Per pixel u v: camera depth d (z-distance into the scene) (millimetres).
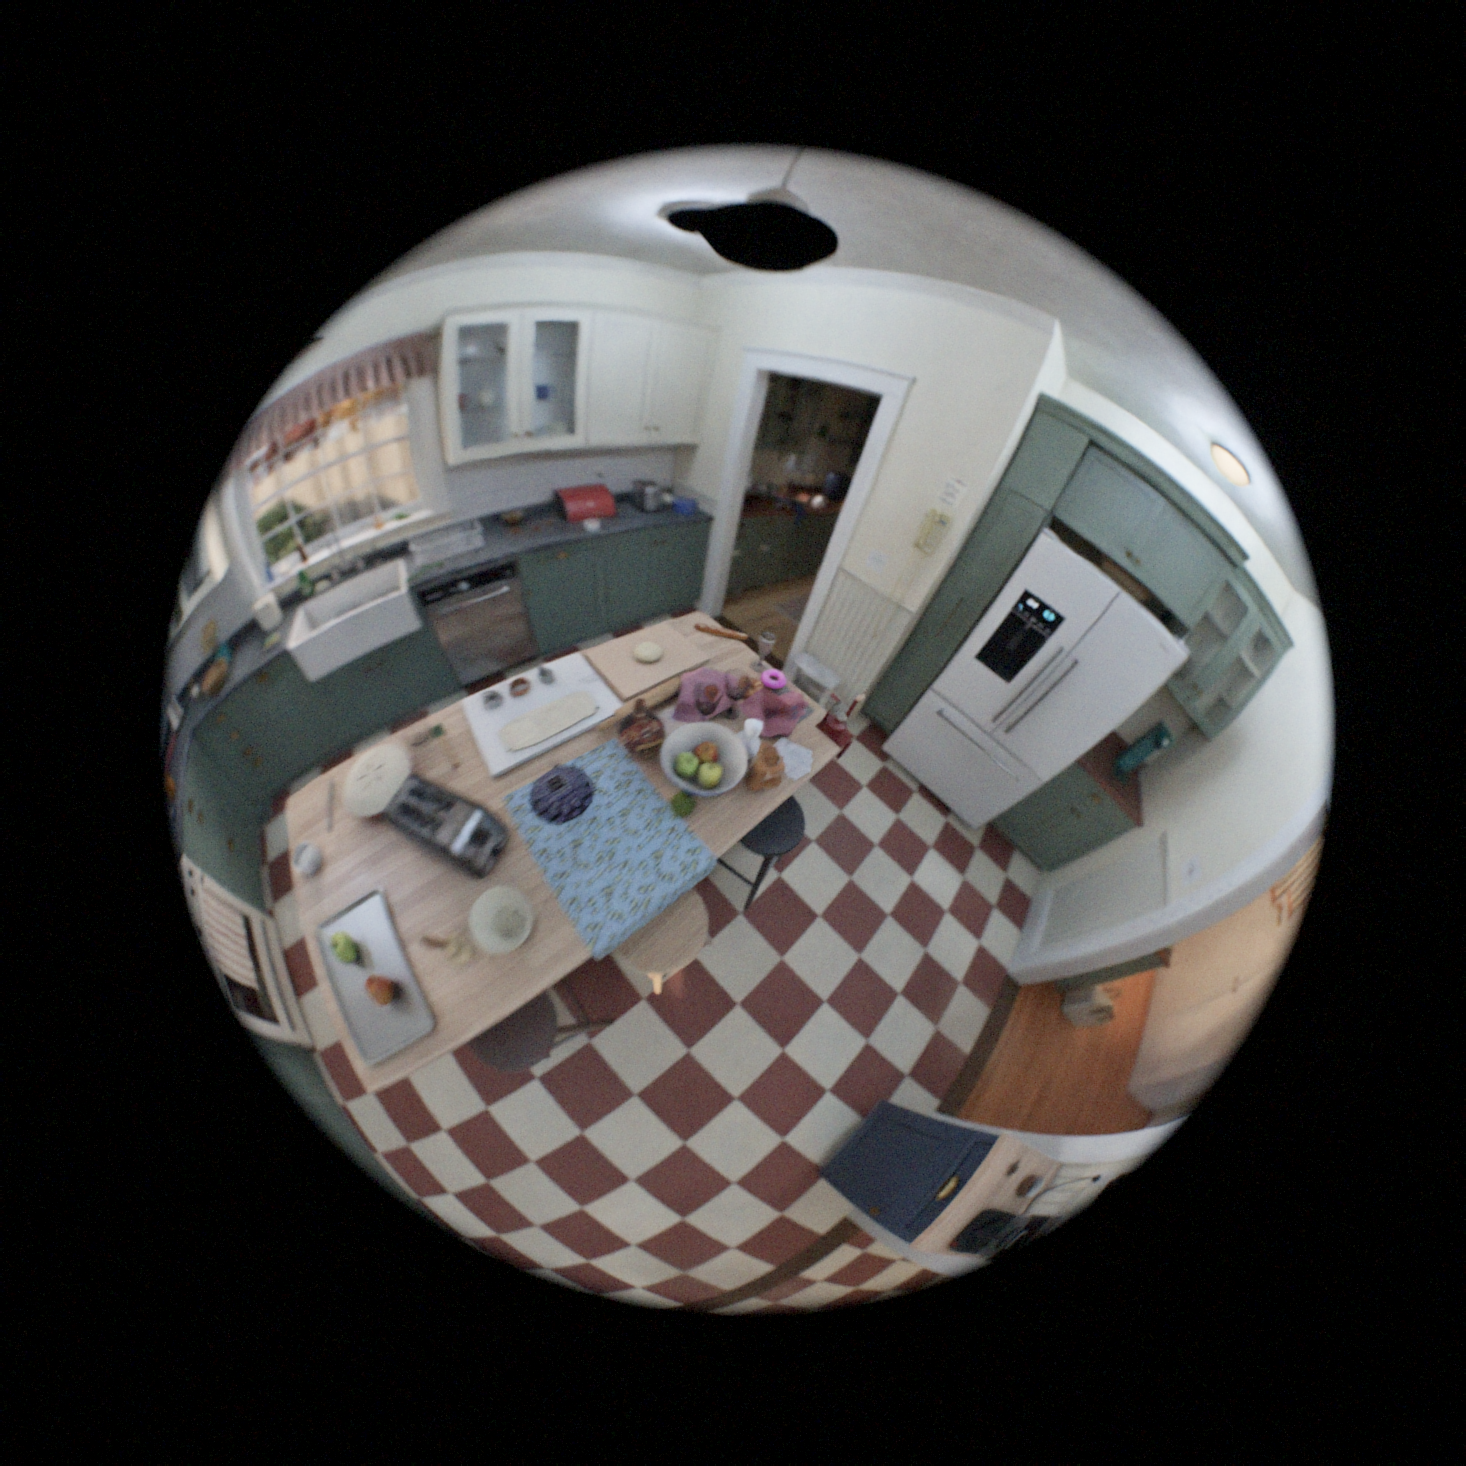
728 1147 920
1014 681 1589
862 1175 683
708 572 2881
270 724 975
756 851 1200
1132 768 1547
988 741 1839
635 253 912
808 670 2321
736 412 1901
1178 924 737
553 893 733
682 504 2396
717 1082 1111
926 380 1135
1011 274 407
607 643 1324
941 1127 695
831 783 2251
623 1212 606
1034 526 1310
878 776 2373
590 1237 445
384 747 772
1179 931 732
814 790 2188
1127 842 1419
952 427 1196
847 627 2192
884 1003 1434
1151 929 862
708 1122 987
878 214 357
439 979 531
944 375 1067
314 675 1108
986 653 1742
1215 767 954
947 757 2095
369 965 435
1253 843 501
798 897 1728
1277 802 416
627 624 2835
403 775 744
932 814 2253
